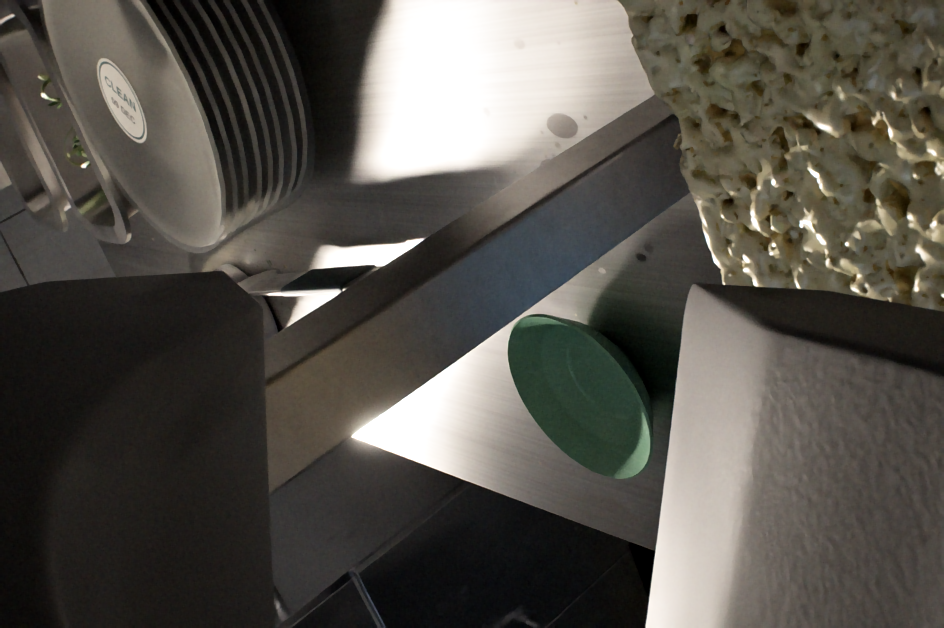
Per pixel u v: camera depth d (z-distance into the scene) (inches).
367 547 71.84
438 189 19.78
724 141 6.45
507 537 77.47
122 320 2.15
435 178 19.67
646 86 14.60
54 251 77.70
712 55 6.29
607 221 12.22
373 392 10.50
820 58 5.59
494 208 11.92
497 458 23.65
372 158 20.95
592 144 12.79
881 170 5.75
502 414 22.44
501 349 21.09
